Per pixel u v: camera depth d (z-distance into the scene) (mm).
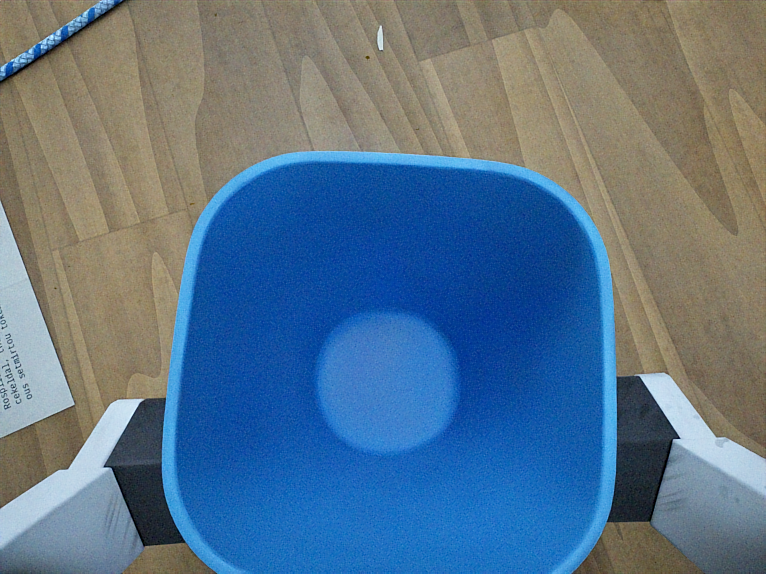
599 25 202
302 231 108
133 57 196
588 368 85
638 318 183
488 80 197
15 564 69
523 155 193
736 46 202
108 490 79
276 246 106
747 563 74
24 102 192
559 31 202
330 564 81
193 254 82
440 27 201
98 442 84
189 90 194
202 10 200
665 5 204
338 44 199
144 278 182
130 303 180
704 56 201
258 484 101
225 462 93
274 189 90
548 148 193
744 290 186
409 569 81
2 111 191
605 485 77
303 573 77
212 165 189
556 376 97
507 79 198
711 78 200
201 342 85
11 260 181
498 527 95
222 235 88
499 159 192
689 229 189
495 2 203
